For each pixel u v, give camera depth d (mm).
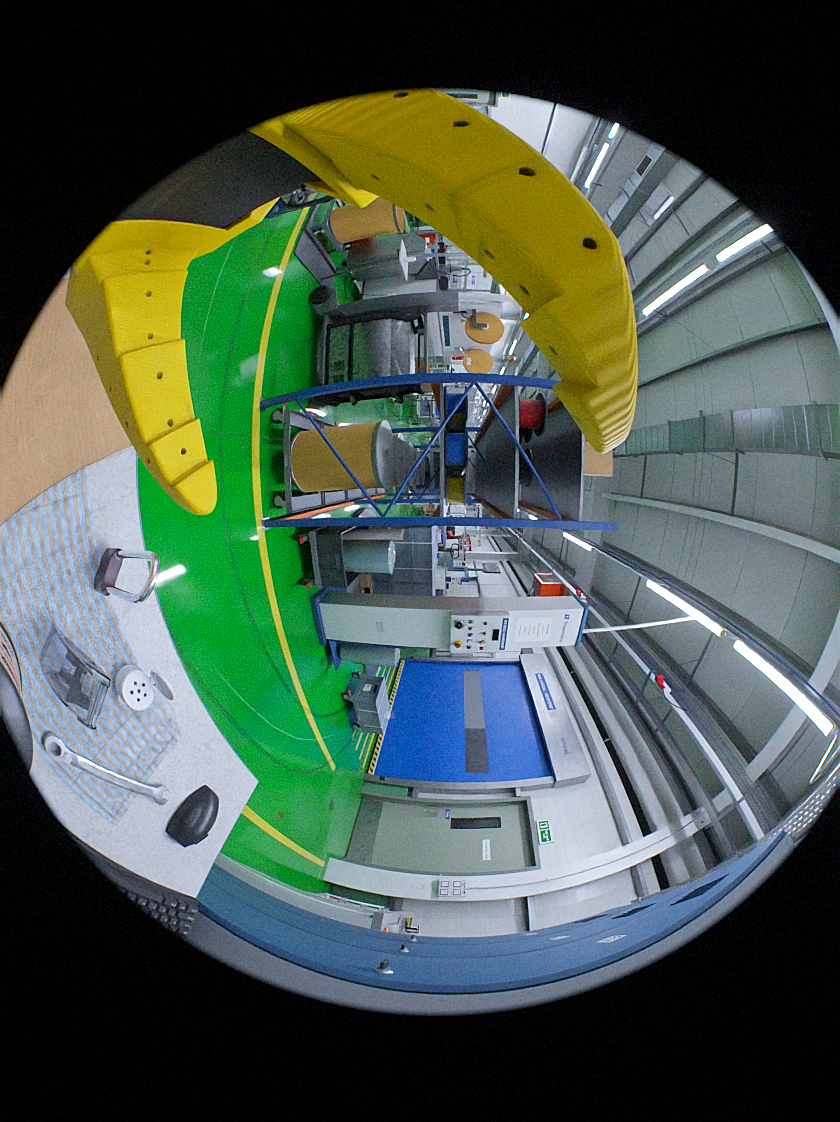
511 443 1300
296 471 1366
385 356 1558
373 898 1016
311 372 1635
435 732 3613
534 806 2273
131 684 117
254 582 1280
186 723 189
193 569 841
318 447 1319
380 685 2575
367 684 2584
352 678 2721
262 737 1128
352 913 308
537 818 2083
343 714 2370
